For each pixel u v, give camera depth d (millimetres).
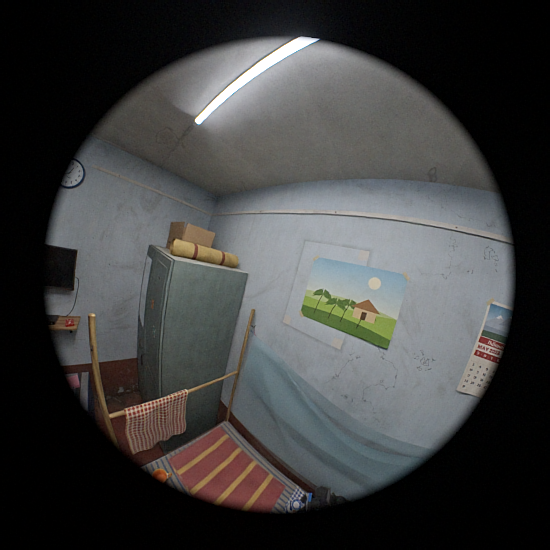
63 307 682
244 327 1127
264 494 521
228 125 594
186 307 797
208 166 1024
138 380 1279
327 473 588
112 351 1047
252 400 998
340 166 719
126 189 929
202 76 331
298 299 900
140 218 1097
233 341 1182
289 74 313
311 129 536
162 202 1214
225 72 320
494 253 361
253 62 283
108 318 1008
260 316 1050
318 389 746
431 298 517
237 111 503
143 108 451
